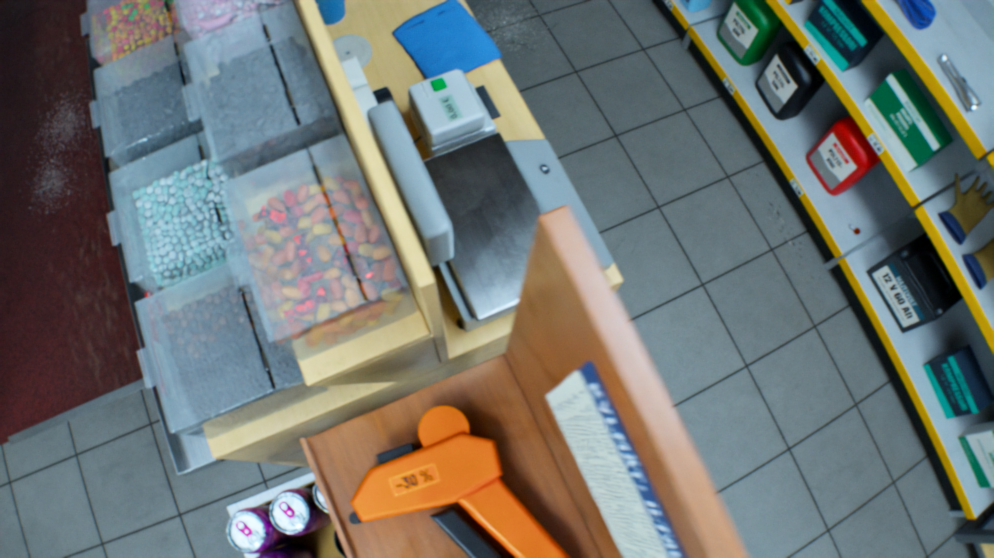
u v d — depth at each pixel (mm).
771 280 1986
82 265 1929
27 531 1614
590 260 326
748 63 2093
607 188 2080
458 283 921
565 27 2312
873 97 1602
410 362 864
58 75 2203
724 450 1794
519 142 1018
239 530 759
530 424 659
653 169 2111
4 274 1906
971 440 1610
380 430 652
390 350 756
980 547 1573
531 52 2264
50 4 2341
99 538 1629
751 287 1976
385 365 815
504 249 920
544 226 332
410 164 678
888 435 1811
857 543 1691
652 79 2242
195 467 907
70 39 2268
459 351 973
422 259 599
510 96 1135
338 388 946
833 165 1859
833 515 1724
